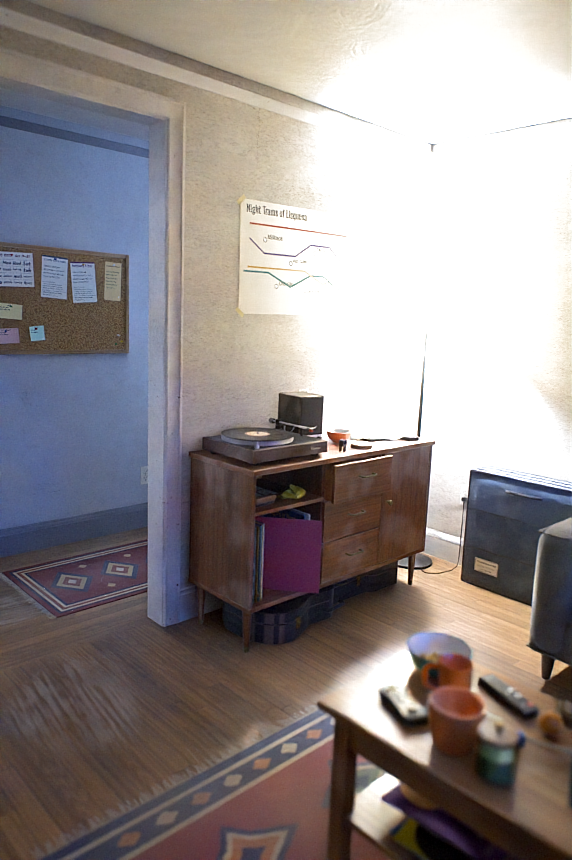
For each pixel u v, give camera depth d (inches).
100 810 70.18
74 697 90.33
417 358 149.34
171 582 111.14
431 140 138.95
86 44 87.97
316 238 122.57
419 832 60.67
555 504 120.32
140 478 160.16
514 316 131.56
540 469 130.41
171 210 100.59
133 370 154.61
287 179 115.91
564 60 94.49
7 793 72.08
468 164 135.95
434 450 148.18
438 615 120.10
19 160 130.31
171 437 106.77
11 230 131.25
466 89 107.81
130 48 92.80
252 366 116.84
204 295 107.59
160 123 99.20
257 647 105.91
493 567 130.63
